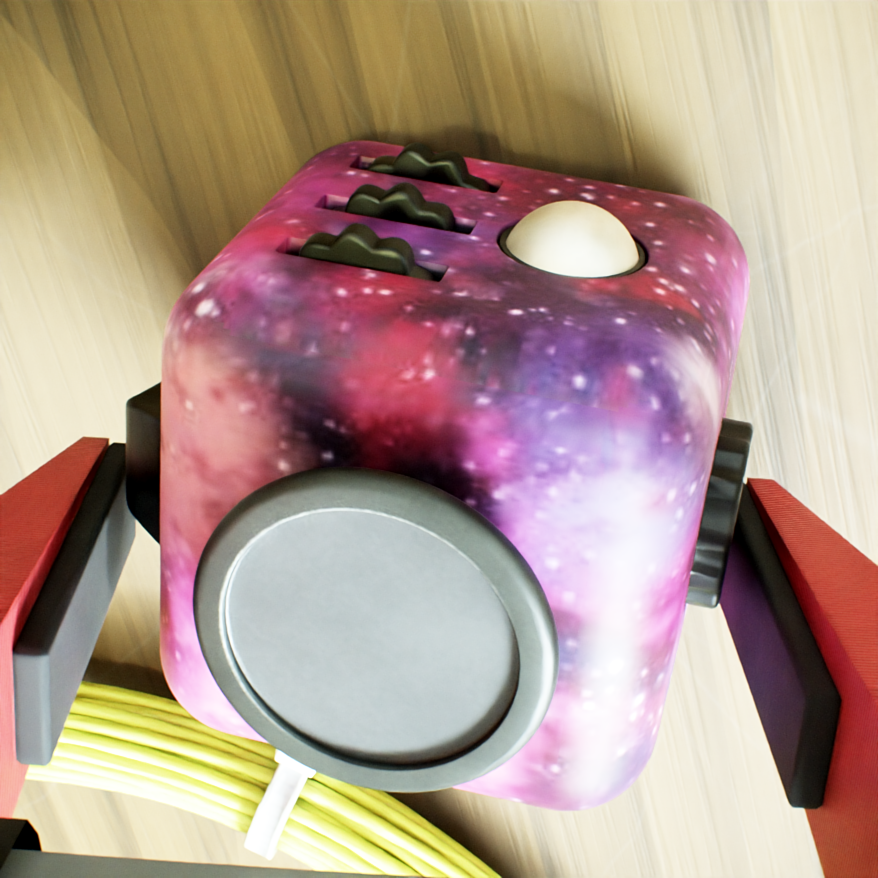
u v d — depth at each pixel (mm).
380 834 145
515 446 95
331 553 95
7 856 51
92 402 141
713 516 107
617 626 99
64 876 52
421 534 93
